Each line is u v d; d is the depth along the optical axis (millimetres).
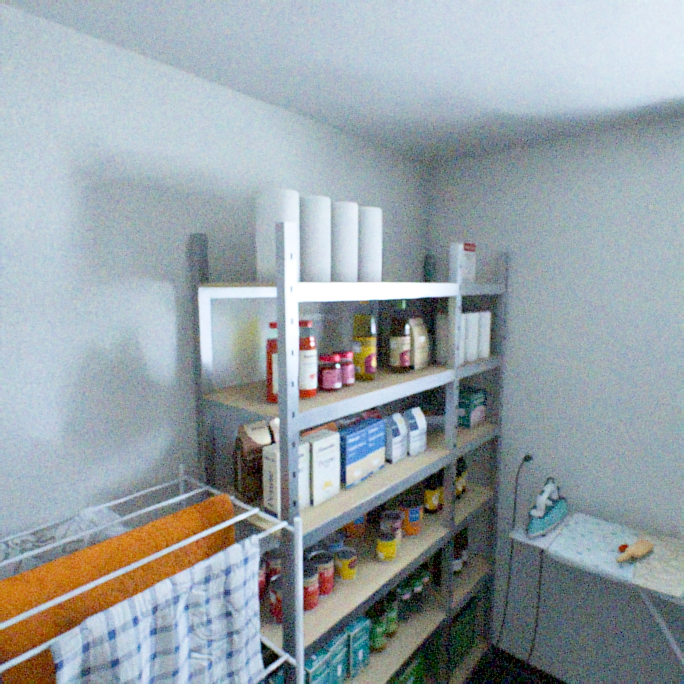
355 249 1440
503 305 2075
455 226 2242
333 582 1521
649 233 1741
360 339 1512
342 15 1027
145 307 1267
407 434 1748
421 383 1596
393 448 1668
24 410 1071
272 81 1360
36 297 1071
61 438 1134
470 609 2191
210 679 929
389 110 1587
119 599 968
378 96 1469
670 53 1196
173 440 1361
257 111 1494
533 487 2112
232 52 1191
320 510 1335
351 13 1019
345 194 1842
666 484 1779
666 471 1775
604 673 1987
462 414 2107
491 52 1191
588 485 1960
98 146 1146
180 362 1358
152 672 833
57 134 1078
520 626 2213
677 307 1706
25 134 1031
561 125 1736
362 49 1175
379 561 1637
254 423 1402
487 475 2252
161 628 837
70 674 729
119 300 1213
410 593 1852
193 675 909
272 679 1378
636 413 1822
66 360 1129
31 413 1082
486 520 2277
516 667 2234
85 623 746
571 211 1907
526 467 2124
